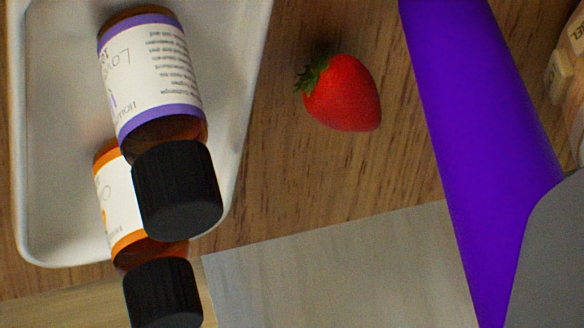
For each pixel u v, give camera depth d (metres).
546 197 0.074
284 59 0.503
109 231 0.496
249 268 1.428
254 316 1.454
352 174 0.586
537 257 0.068
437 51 0.460
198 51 0.476
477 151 0.442
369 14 0.494
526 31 0.531
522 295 0.065
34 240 0.541
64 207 0.536
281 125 0.539
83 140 0.502
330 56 0.509
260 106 0.524
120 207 0.494
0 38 0.450
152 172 0.424
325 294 1.103
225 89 0.497
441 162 0.454
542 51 0.546
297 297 1.214
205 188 0.424
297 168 0.569
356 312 1.014
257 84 0.512
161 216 0.422
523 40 0.535
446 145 0.451
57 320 2.782
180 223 0.429
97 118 0.493
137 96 0.432
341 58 0.495
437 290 0.810
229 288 1.585
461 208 0.443
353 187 0.595
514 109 0.448
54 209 0.535
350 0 0.484
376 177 0.594
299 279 1.191
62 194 0.528
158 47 0.438
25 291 0.593
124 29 0.441
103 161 0.502
